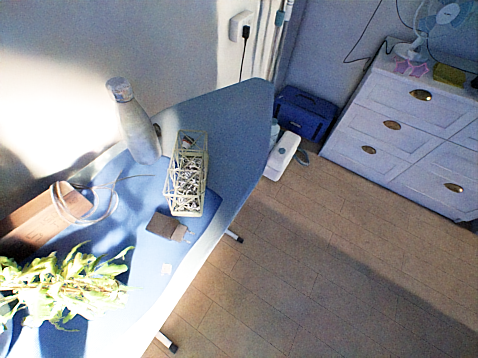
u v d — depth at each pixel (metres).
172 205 0.456
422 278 1.280
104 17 0.430
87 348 0.329
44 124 0.430
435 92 1.031
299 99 1.765
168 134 0.587
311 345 1.057
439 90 1.018
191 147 0.568
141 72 0.568
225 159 0.555
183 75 0.718
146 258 0.406
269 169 1.472
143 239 0.426
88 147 0.540
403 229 1.448
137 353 0.333
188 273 0.399
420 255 1.358
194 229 0.445
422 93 1.056
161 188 0.492
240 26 0.795
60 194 0.377
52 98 0.420
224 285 1.173
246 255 1.271
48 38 0.372
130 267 0.396
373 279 1.253
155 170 0.517
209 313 1.095
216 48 0.803
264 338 1.056
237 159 0.558
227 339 1.042
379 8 1.250
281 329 1.082
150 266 0.399
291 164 1.681
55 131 0.454
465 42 1.169
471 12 1.086
